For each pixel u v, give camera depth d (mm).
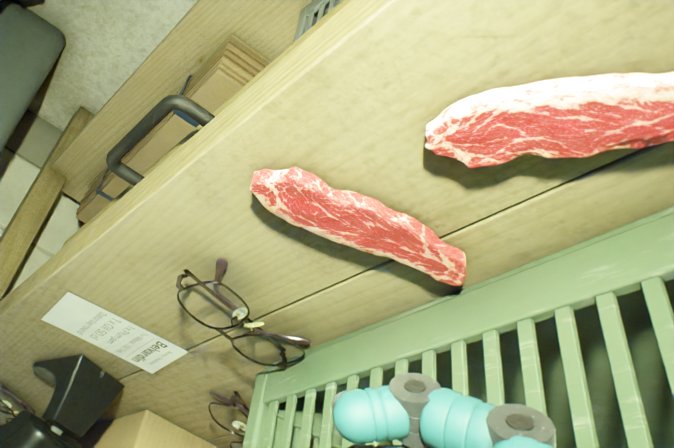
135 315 519
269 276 430
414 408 172
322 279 417
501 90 275
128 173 533
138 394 643
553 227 332
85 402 598
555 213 325
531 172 309
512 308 343
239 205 382
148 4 1351
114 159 519
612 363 283
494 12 254
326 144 328
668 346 267
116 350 577
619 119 262
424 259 360
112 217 445
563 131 273
